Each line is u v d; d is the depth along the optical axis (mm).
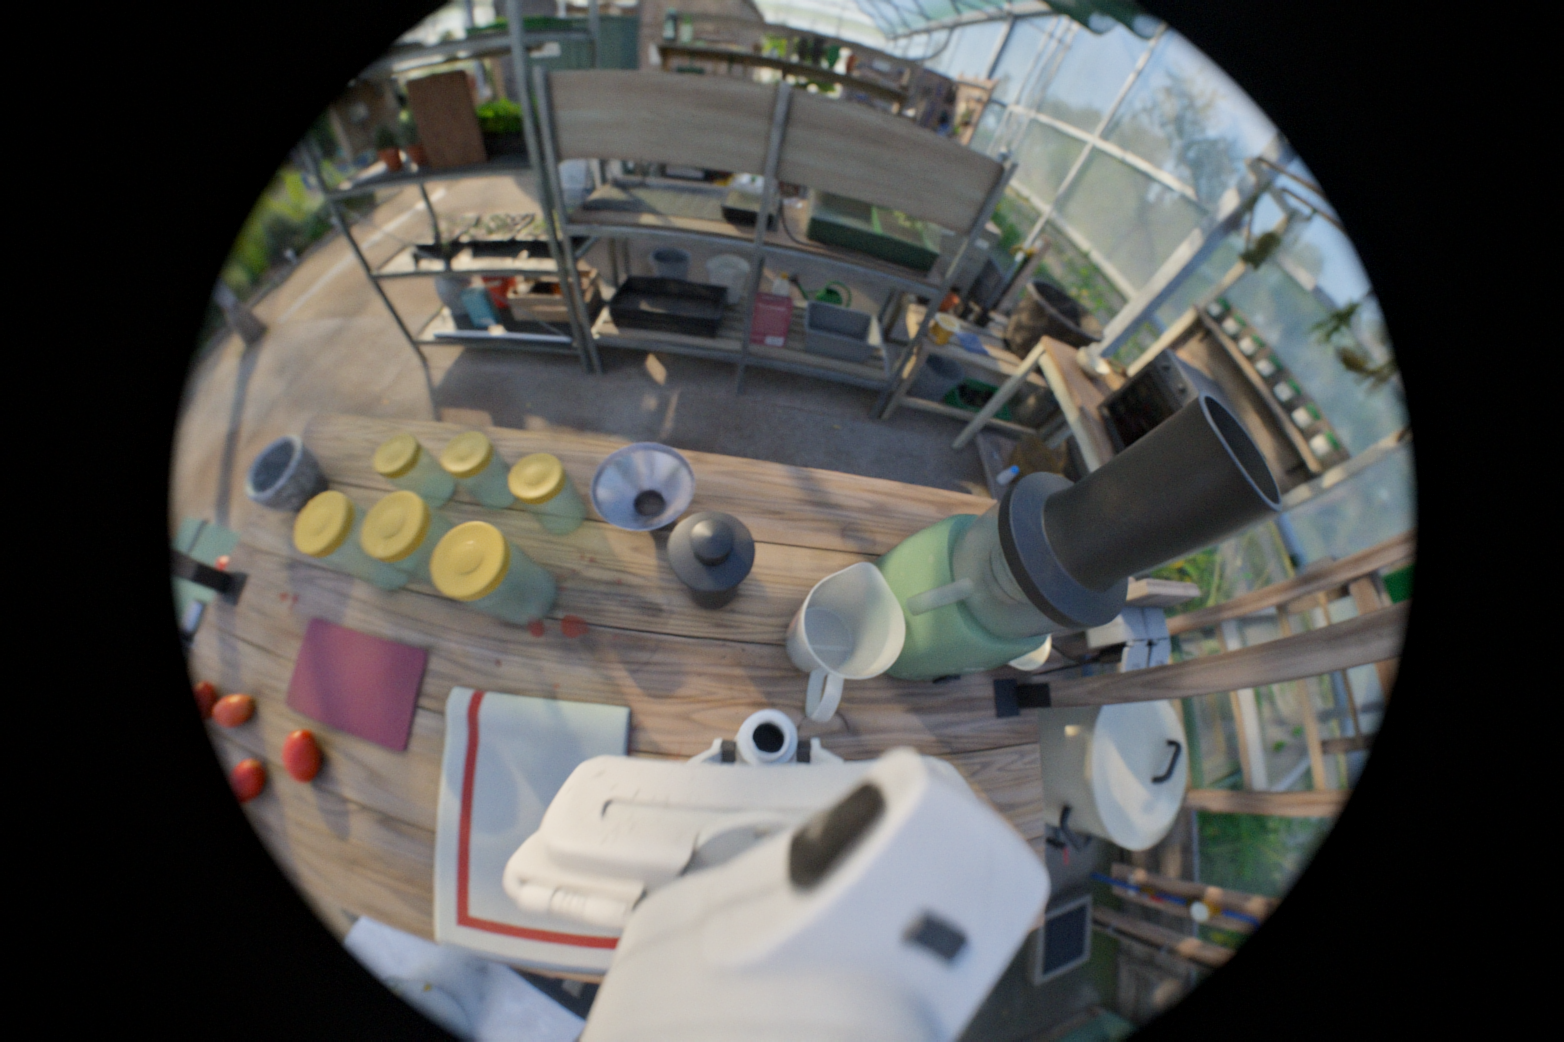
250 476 305
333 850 218
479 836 292
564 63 1339
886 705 476
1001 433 2185
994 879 64
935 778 73
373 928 237
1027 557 259
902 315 2592
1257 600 526
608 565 486
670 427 1672
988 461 1767
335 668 317
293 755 226
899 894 59
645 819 128
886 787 77
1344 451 557
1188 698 664
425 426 511
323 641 325
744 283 2366
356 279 1758
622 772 157
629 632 452
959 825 67
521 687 389
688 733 412
